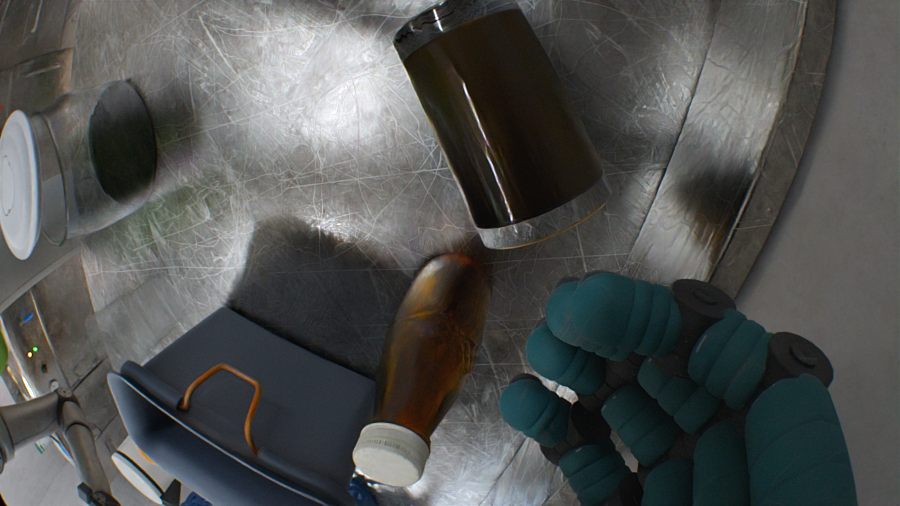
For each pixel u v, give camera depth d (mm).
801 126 117
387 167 261
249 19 231
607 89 218
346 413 291
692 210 181
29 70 664
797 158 122
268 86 250
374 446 145
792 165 124
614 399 88
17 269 326
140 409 249
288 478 214
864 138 89
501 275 278
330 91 245
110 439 1506
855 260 89
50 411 442
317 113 253
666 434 78
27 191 156
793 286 122
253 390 272
